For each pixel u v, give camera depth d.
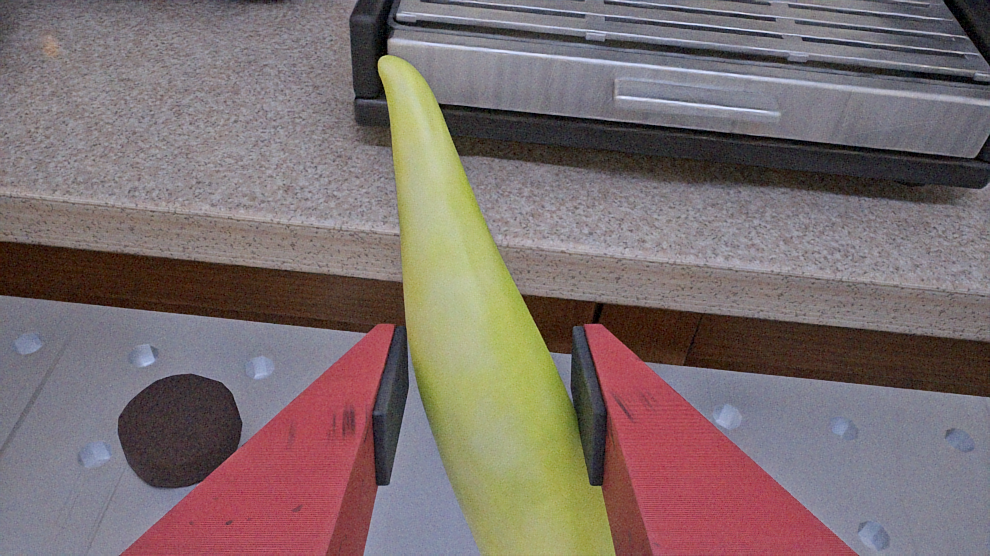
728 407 0.351
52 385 0.333
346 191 0.419
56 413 0.324
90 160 0.422
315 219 0.403
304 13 0.550
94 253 0.465
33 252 0.468
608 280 0.415
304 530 0.087
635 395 0.119
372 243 0.409
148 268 0.470
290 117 0.462
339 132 0.455
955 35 0.418
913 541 0.310
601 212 0.421
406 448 0.324
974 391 0.502
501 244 0.403
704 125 0.402
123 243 0.422
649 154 0.427
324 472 0.099
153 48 0.505
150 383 0.337
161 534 0.087
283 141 0.446
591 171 0.446
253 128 0.452
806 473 0.329
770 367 0.500
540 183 0.435
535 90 0.395
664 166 0.454
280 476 0.098
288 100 0.474
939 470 0.334
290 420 0.111
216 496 0.094
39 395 0.329
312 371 0.348
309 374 0.347
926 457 0.338
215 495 0.094
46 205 0.407
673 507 0.092
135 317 0.362
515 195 0.426
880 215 0.436
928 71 0.394
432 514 0.304
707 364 0.503
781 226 0.424
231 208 0.404
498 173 0.439
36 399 0.328
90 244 0.424
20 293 0.504
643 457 0.102
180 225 0.410
